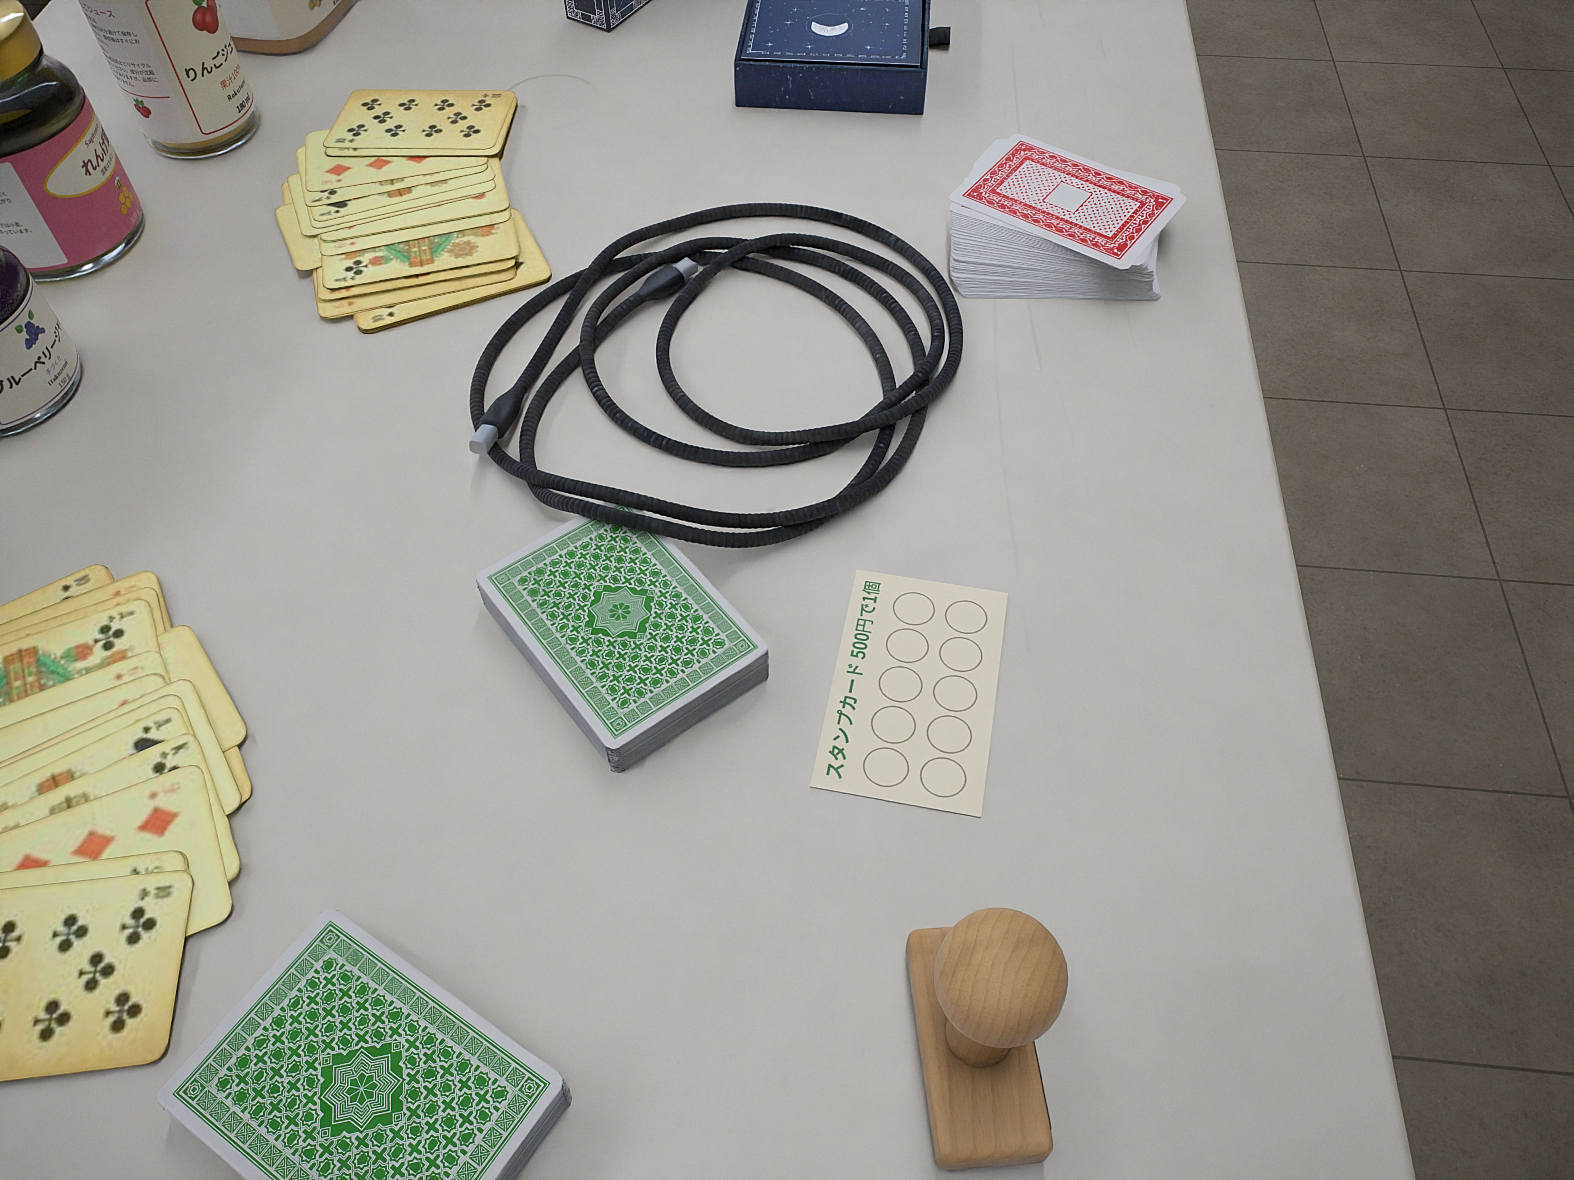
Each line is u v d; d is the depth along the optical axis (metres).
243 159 0.600
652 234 0.552
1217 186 0.580
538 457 0.477
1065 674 0.414
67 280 0.546
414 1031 0.328
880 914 0.364
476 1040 0.327
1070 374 0.503
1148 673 0.414
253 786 0.392
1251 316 1.797
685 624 0.408
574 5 0.668
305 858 0.376
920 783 0.389
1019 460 0.474
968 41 0.660
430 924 0.363
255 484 0.470
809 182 0.584
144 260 0.554
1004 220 0.530
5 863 0.371
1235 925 0.361
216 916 0.363
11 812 0.380
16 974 0.351
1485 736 1.367
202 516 0.461
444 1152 0.310
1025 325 0.521
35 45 0.493
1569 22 2.286
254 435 0.486
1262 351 1.751
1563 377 1.713
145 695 0.406
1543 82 2.164
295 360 0.512
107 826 0.378
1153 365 0.506
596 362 0.510
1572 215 1.934
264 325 0.526
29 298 0.469
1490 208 1.947
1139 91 0.629
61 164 0.510
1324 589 1.493
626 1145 0.326
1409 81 2.170
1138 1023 0.344
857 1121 0.329
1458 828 1.300
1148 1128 0.327
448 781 0.392
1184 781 0.389
